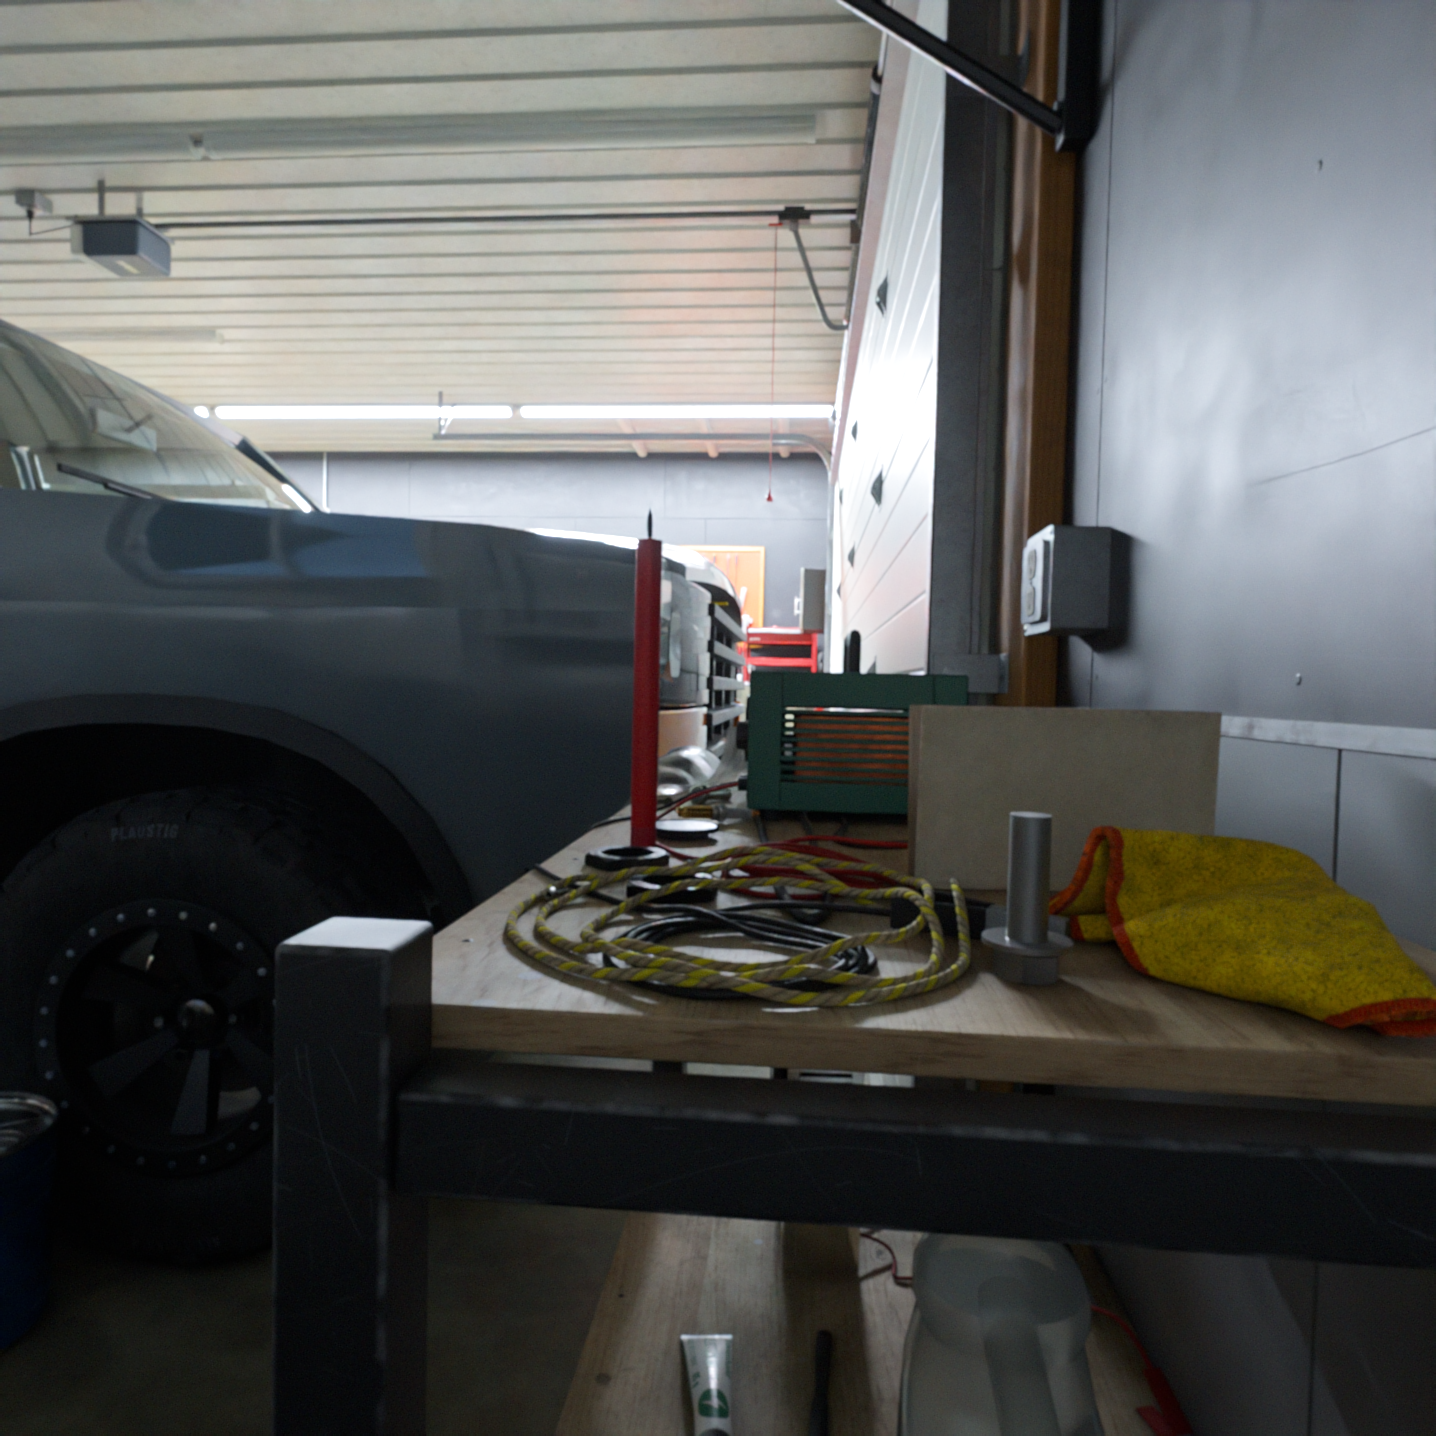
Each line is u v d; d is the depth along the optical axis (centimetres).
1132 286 87.9
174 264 498.8
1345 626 51.9
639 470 874.2
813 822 80.9
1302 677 56.2
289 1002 29.5
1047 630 94.3
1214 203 70.4
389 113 364.1
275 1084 29.7
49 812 191.5
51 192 428.2
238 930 158.3
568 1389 138.4
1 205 440.0
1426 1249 27.1
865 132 330.4
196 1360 142.4
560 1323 152.6
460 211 435.4
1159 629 79.0
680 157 386.6
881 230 290.6
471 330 582.4
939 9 163.8
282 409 751.6
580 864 59.5
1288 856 42.2
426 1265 32.9
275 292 532.0
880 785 79.2
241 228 421.7
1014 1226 28.1
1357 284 51.7
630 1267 86.6
